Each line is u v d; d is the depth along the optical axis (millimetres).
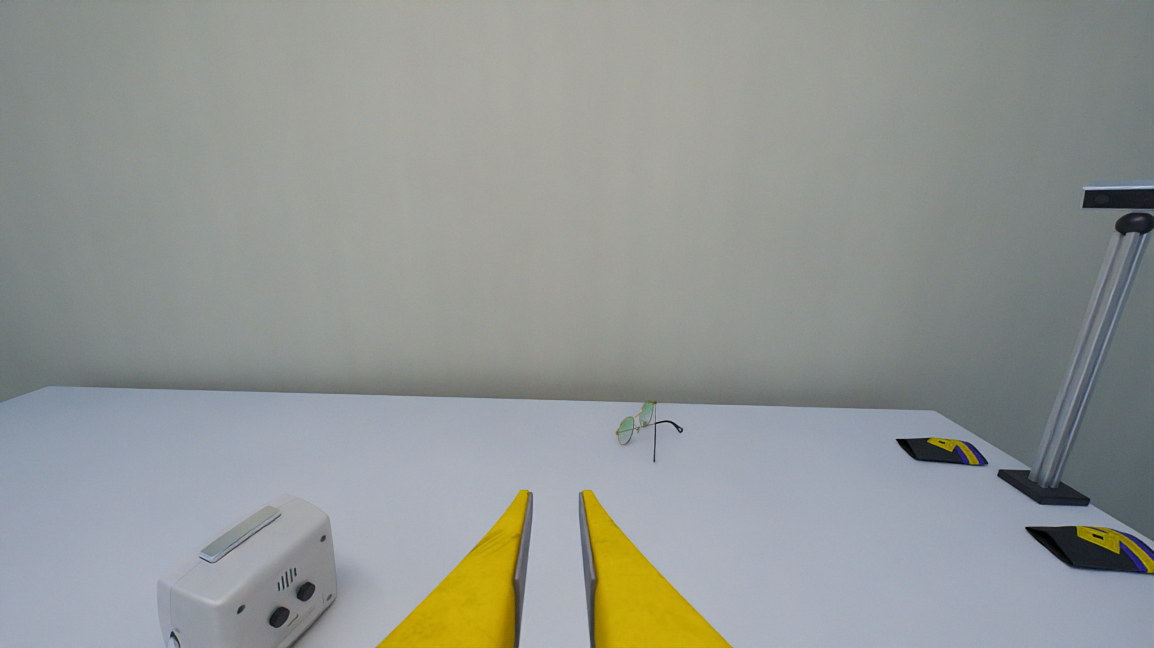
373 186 780
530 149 756
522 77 725
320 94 741
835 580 429
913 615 393
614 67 717
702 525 501
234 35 720
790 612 395
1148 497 908
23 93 754
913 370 846
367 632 374
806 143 741
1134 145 728
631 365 860
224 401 799
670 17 696
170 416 743
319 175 777
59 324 870
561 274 814
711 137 742
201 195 793
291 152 768
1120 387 844
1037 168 741
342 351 869
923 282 799
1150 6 674
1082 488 906
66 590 412
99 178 790
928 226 772
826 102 723
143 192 794
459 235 800
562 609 397
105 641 365
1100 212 758
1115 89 706
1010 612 397
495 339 853
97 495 544
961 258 786
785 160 749
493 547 107
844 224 775
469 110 741
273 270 827
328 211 794
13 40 731
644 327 838
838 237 782
